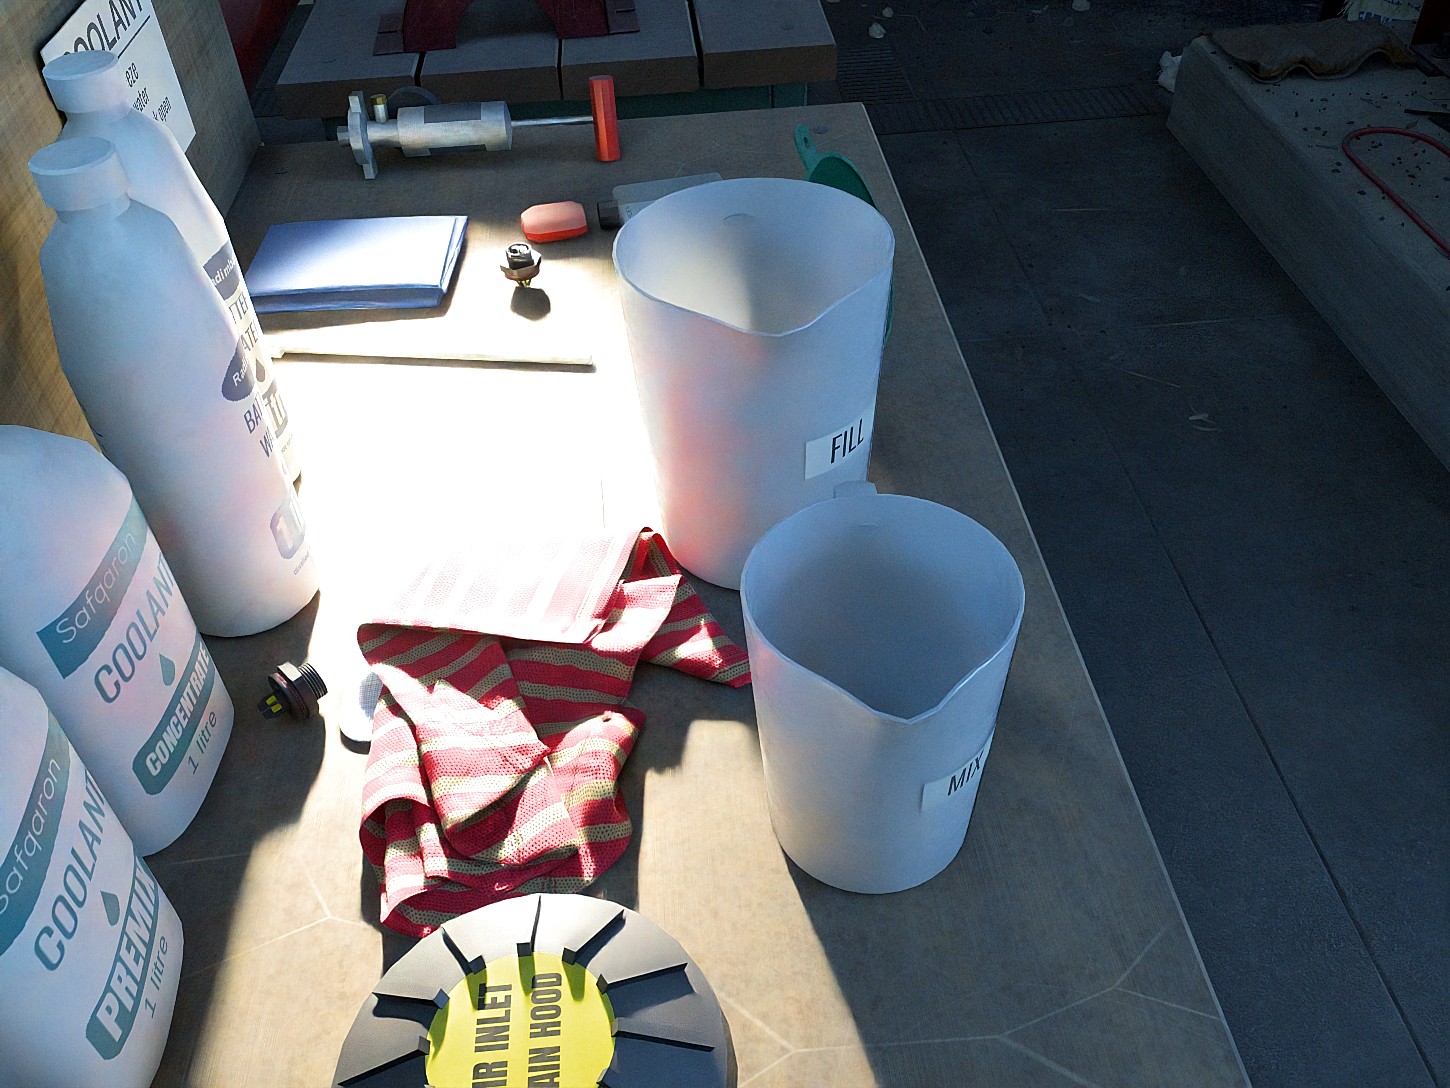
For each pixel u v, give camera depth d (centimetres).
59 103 62.4
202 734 60.7
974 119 317.0
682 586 69.8
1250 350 236.3
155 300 56.7
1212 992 52.1
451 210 107.3
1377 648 179.3
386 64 133.3
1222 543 197.0
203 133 103.6
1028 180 291.7
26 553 48.0
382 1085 44.8
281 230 101.9
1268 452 213.4
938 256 267.4
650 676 66.4
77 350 57.3
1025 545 72.8
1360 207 230.9
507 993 46.2
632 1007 45.9
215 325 59.7
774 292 71.4
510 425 83.7
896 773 48.9
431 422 84.3
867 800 50.3
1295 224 251.9
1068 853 57.2
